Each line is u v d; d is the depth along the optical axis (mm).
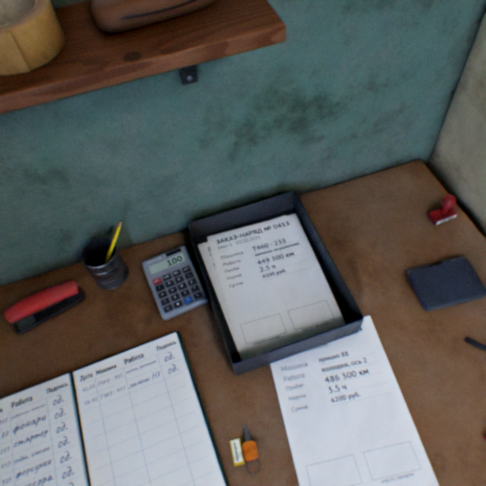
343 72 814
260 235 983
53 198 825
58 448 748
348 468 710
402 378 788
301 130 894
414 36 802
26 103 484
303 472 712
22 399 801
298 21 705
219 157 879
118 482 713
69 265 987
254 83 770
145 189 882
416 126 999
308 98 835
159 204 928
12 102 479
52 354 861
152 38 514
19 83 481
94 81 490
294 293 893
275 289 901
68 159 769
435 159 1084
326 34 740
